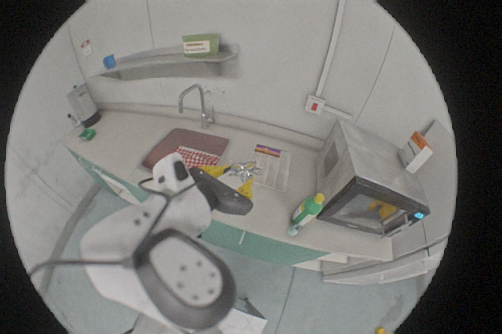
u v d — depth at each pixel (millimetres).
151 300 90
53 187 945
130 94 993
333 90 559
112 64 659
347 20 287
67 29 438
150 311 89
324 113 669
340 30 337
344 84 511
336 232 534
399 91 370
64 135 977
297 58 519
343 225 526
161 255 115
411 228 396
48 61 461
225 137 882
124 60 734
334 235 526
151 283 95
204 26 511
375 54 329
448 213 185
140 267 102
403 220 353
